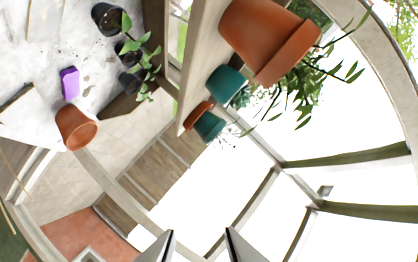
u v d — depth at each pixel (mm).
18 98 209
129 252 4049
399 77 140
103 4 253
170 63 741
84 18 258
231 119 738
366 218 428
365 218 433
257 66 155
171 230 84
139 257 53
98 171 601
